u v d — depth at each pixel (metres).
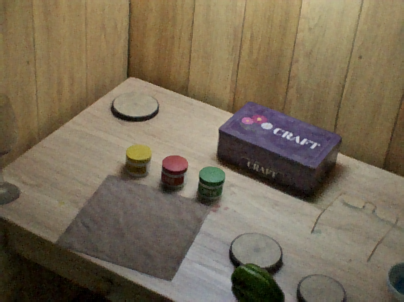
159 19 1.906
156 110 1.850
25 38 1.600
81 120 1.813
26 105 1.687
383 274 1.470
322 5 1.665
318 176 1.648
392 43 1.627
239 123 1.715
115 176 1.646
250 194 1.637
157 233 1.507
